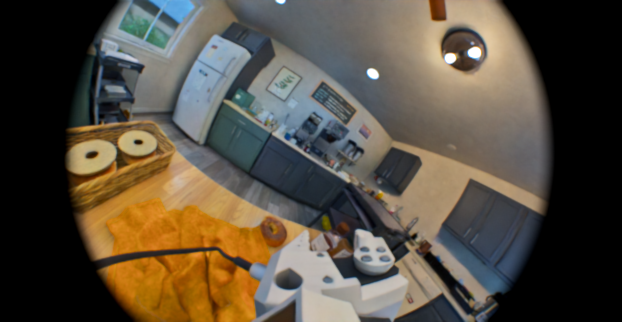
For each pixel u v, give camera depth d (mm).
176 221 119
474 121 431
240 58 1101
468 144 638
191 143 1292
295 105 2107
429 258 547
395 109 1541
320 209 2250
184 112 1107
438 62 432
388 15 399
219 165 1466
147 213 73
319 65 1861
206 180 273
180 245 92
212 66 1016
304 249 63
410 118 1403
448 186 1001
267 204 1524
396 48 650
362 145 2550
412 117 1344
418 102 1016
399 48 626
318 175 1892
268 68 1813
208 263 103
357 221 1270
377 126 2469
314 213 2052
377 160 2743
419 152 1799
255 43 1165
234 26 974
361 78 1489
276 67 1831
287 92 1996
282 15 910
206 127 1370
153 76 563
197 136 1258
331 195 2058
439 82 567
